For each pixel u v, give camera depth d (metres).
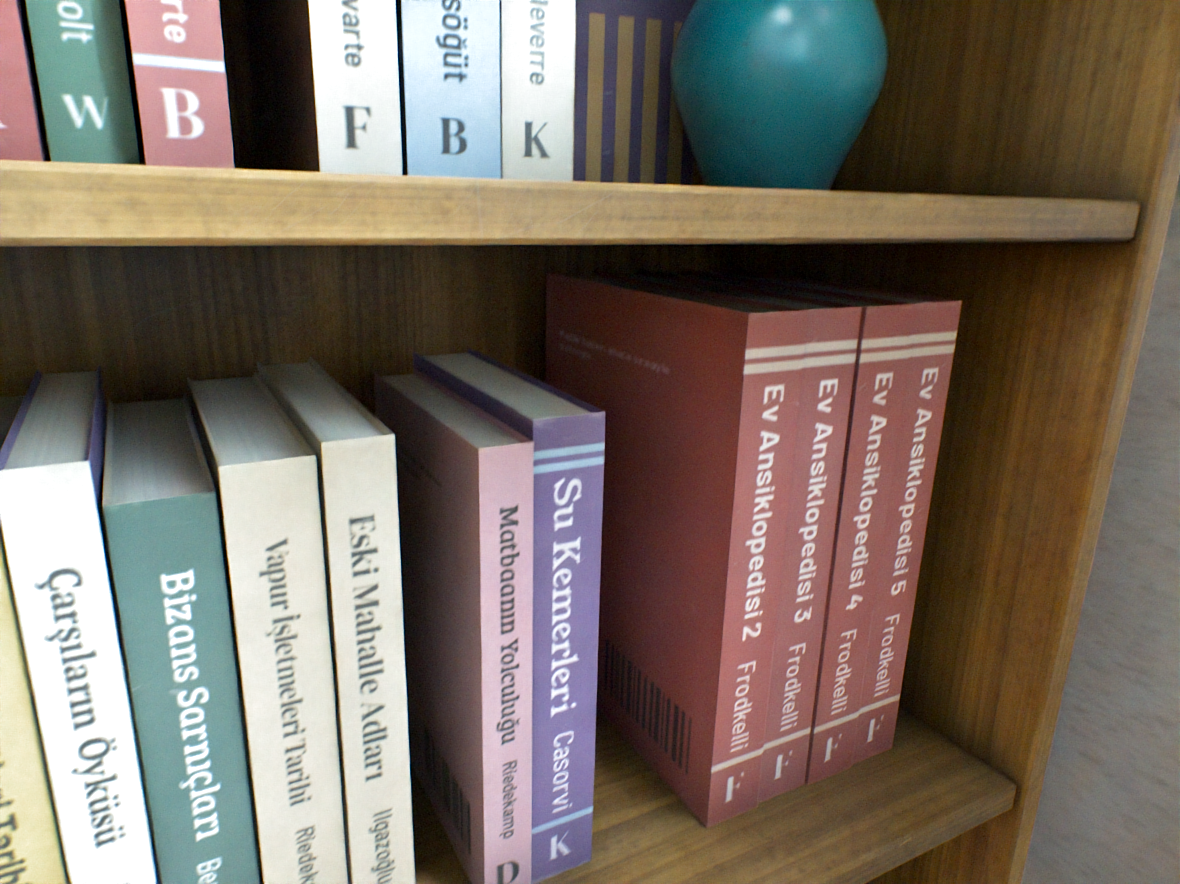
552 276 0.512
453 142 0.278
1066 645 0.445
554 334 0.519
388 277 0.516
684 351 0.397
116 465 0.300
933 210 0.313
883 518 0.433
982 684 0.484
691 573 0.414
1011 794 0.468
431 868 0.400
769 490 0.386
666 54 0.452
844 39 0.371
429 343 0.540
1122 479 0.533
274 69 0.311
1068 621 0.439
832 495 0.411
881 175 0.504
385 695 0.316
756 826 0.432
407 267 0.520
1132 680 0.543
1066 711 0.586
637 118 0.457
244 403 0.356
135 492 0.274
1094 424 0.408
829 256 0.549
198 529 0.271
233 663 0.289
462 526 0.340
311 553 0.289
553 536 0.344
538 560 0.343
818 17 0.367
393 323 0.525
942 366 0.425
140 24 0.222
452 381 0.405
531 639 0.348
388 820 0.332
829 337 0.381
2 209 0.177
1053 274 0.418
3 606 0.249
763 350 0.361
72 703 0.263
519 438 0.332
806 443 0.392
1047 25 0.406
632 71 0.449
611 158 0.458
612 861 0.407
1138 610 0.534
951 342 0.423
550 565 0.347
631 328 0.437
